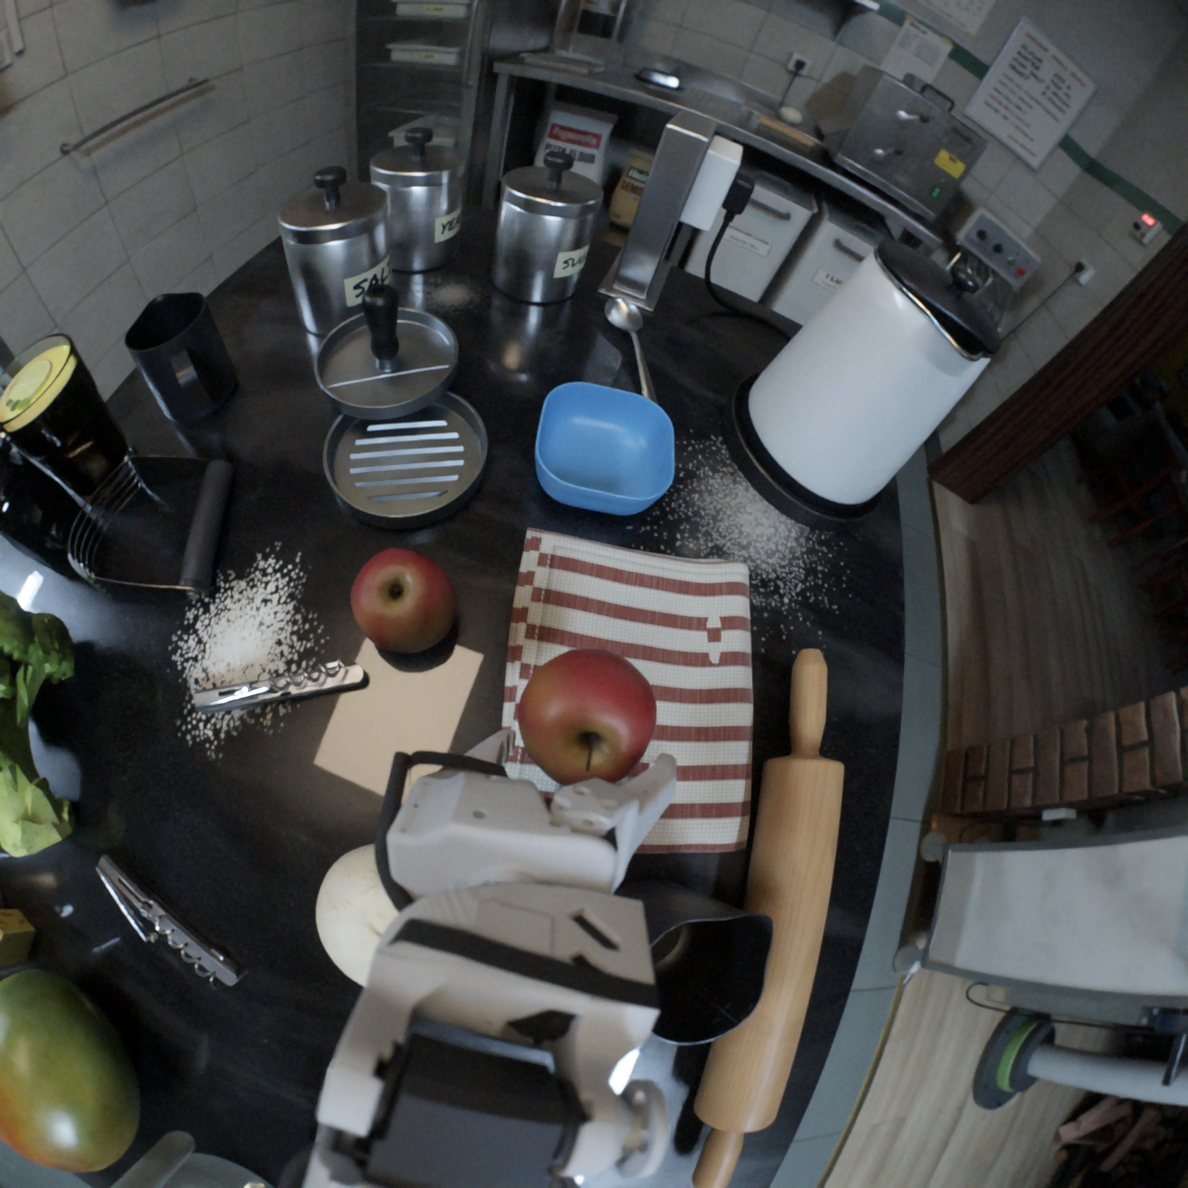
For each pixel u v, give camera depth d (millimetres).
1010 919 702
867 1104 729
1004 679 1516
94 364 904
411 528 331
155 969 159
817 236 1352
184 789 221
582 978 81
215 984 170
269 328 382
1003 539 1883
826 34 1018
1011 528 1947
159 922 165
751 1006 164
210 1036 150
